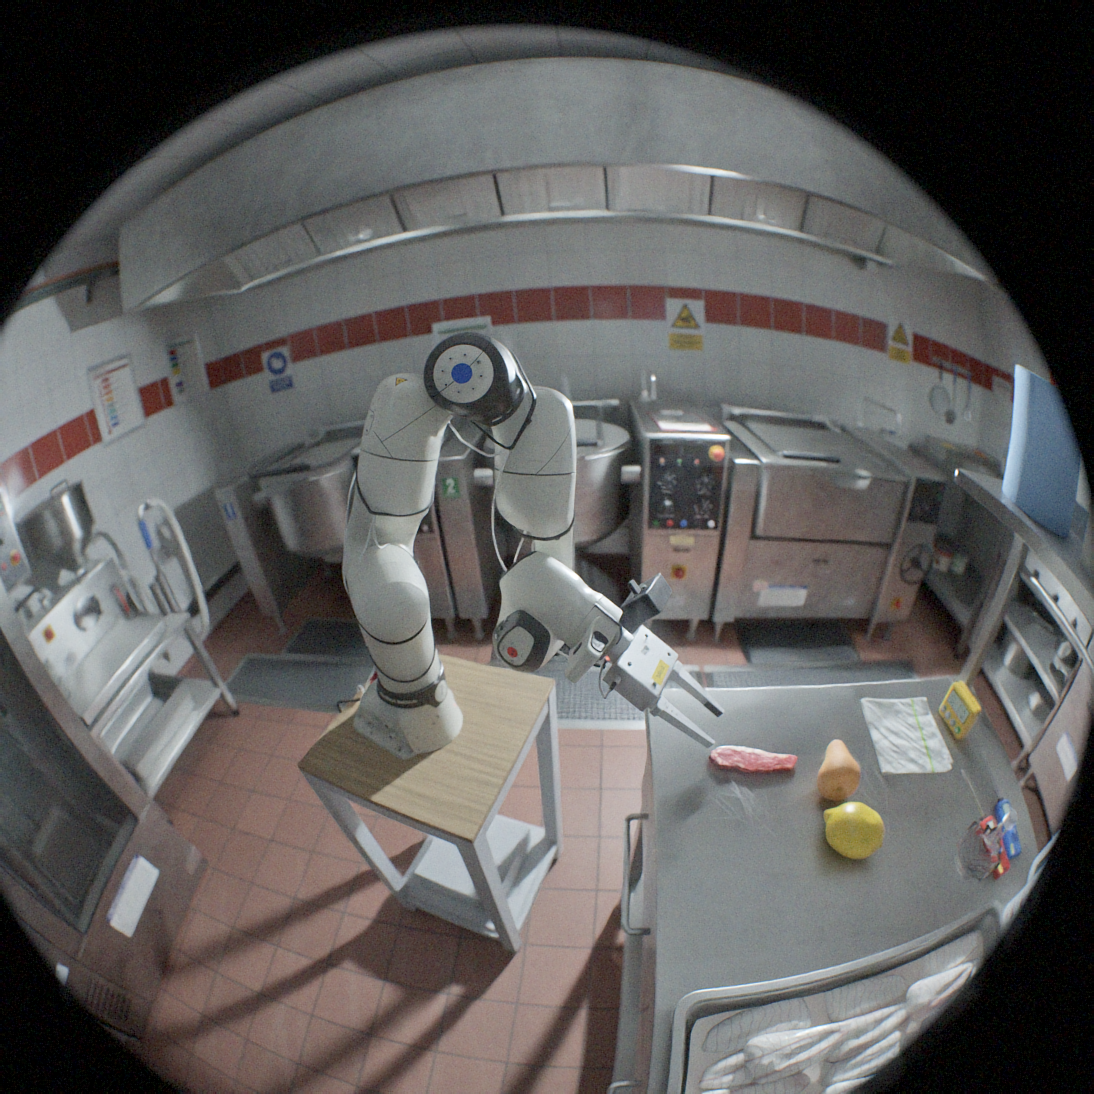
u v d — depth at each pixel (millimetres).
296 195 1008
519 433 548
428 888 1220
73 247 883
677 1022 331
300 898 1311
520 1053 883
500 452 559
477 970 1116
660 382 2303
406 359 2401
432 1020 978
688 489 1767
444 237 1956
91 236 931
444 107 806
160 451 2095
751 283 1866
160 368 1948
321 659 2378
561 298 2109
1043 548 275
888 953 311
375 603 597
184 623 1719
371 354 2396
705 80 595
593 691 2035
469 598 2229
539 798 1623
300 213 1054
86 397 1464
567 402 568
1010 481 351
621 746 1775
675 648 2204
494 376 483
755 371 2157
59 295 1000
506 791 811
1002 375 1426
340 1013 976
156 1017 777
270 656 2435
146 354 1807
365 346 2369
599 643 612
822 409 2185
